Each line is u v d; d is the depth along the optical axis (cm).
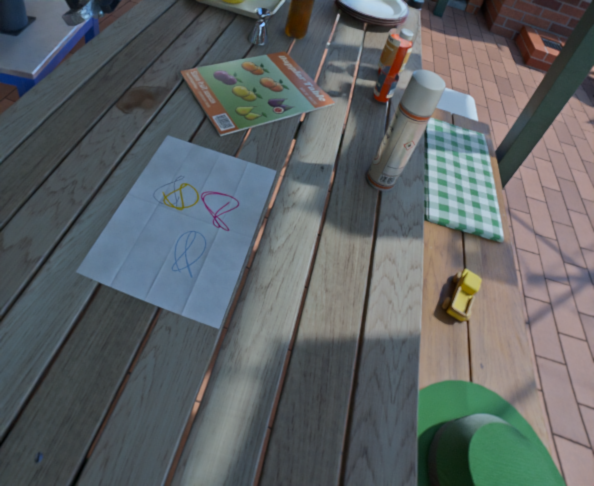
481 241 104.7
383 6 131.3
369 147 82.9
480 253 101.6
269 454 40.9
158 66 91.8
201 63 95.4
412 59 113.7
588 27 105.2
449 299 87.3
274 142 79.6
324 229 66.0
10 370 42.5
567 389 118.7
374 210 70.7
